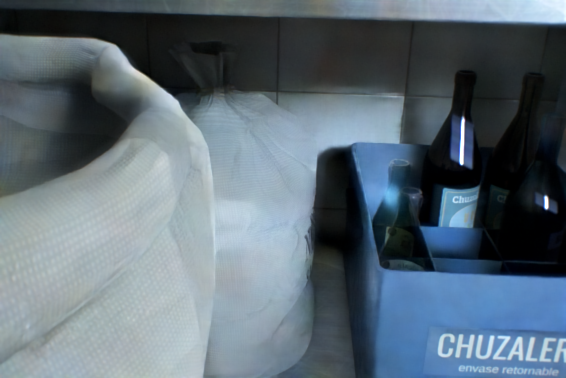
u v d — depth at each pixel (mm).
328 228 1066
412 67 946
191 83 970
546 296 585
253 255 676
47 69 414
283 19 924
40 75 415
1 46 417
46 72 414
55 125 449
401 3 425
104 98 358
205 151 341
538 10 423
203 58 710
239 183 667
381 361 625
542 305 590
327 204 1047
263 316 704
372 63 946
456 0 422
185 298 277
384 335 611
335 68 951
